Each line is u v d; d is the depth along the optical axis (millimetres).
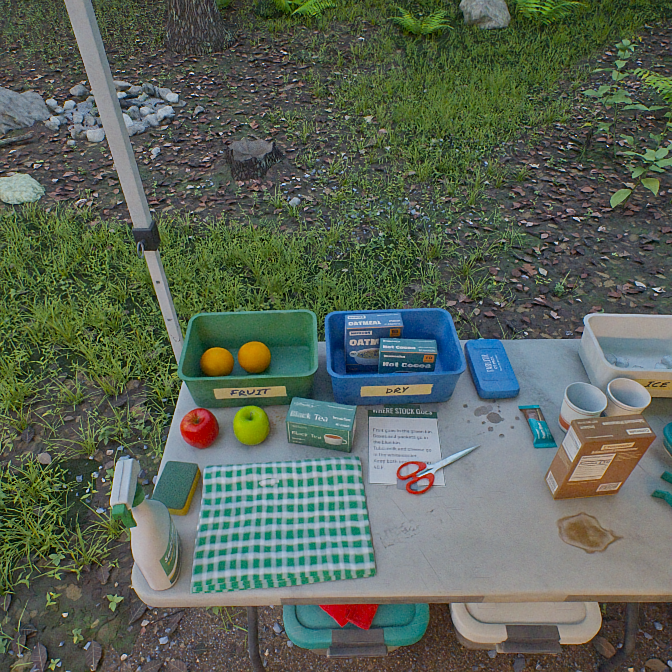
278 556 914
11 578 1625
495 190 3362
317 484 1013
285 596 878
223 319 1232
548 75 4915
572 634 1262
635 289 2652
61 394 2095
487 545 934
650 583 887
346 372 1229
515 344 1304
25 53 5382
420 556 920
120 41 5557
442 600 893
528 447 1084
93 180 3502
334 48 5317
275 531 948
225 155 3665
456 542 938
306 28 5755
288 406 1164
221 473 1015
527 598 890
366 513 974
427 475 1028
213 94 4689
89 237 2970
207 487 1006
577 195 3348
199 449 1083
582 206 3249
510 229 3064
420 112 4329
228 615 1538
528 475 1036
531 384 1208
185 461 1062
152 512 801
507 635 1260
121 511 695
